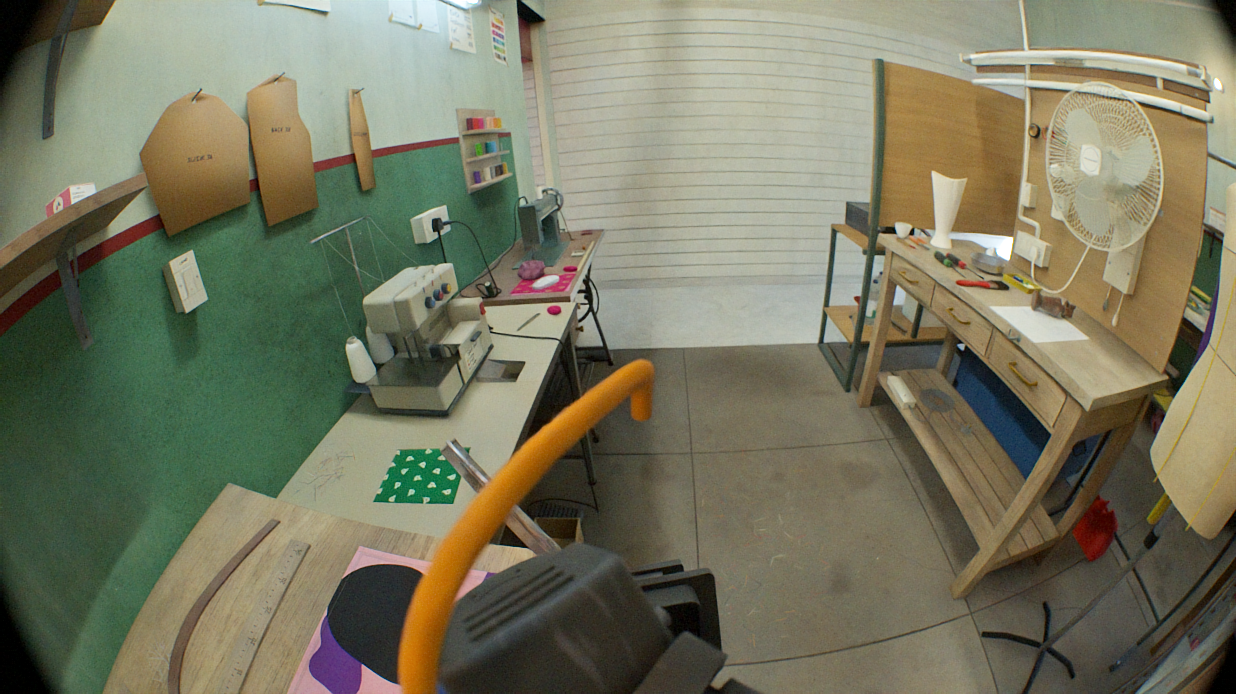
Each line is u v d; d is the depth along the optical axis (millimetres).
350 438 758
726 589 1157
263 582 338
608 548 1343
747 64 2534
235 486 480
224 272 508
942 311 1164
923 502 1303
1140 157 358
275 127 567
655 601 176
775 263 3263
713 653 81
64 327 172
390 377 807
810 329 2613
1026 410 1220
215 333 491
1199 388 225
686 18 2404
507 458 704
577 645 77
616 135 2871
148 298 341
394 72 961
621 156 2946
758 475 1582
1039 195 962
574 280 1478
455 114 1378
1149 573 502
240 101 468
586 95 2737
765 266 3271
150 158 294
